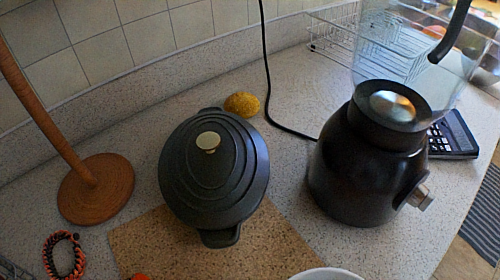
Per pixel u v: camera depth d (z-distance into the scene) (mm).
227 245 303
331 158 316
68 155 331
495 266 1029
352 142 290
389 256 328
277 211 384
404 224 362
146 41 480
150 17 455
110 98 486
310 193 408
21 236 335
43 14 321
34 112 264
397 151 272
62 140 315
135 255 331
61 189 391
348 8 752
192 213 318
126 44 456
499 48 901
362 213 324
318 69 667
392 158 269
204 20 538
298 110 550
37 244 329
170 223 368
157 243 345
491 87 638
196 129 406
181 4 480
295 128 512
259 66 678
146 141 491
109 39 427
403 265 317
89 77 441
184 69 569
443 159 449
